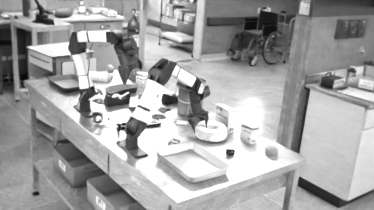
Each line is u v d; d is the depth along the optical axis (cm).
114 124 241.8
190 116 237.0
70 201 277.8
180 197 175.7
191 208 187.3
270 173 204.0
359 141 321.2
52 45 413.1
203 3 742.7
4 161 377.1
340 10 350.4
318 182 355.3
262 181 212.3
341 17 354.0
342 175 336.4
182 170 188.7
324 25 343.7
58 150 319.4
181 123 247.6
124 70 236.5
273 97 606.8
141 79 304.9
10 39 570.4
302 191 366.9
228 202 201.3
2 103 507.1
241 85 650.7
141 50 703.3
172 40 851.3
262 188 214.1
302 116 362.6
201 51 772.5
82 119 245.2
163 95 279.3
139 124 209.1
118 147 214.8
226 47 805.9
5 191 333.0
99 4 629.7
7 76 579.3
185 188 182.6
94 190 265.7
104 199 256.6
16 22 479.2
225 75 697.3
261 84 663.9
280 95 618.1
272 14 784.2
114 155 209.8
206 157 209.6
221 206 199.1
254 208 336.7
